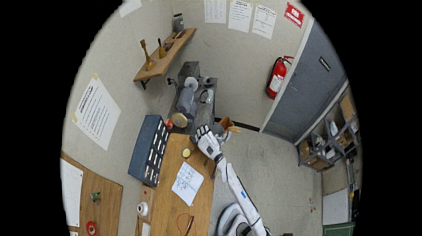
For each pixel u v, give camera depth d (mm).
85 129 207
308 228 1371
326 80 588
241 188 560
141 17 287
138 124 636
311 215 1438
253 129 1898
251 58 900
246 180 1676
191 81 924
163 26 537
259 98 1324
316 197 1531
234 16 568
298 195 1575
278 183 1652
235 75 1143
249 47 802
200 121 1022
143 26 349
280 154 1802
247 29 645
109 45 189
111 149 413
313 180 1640
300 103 1143
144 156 591
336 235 788
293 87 967
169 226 675
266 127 1868
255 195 1609
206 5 507
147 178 624
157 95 803
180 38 605
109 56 224
